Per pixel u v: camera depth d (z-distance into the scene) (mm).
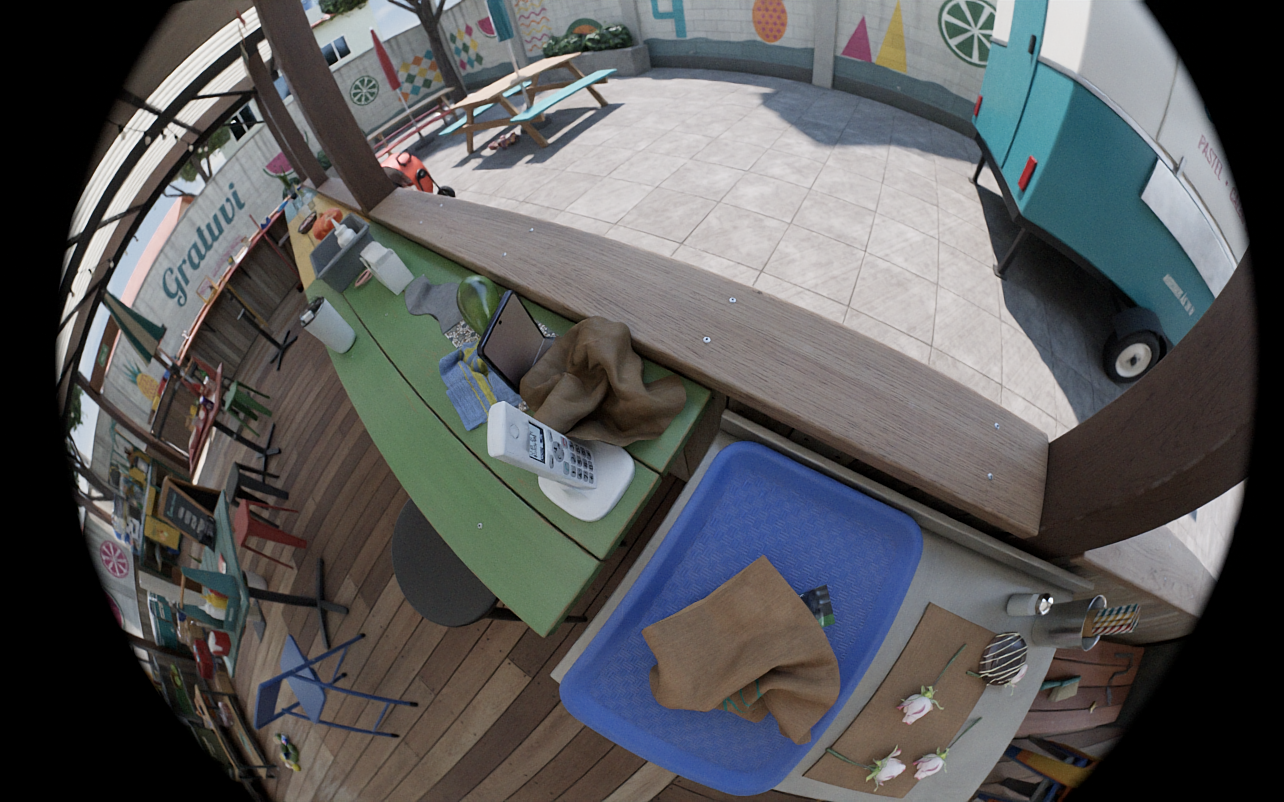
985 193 2145
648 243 2063
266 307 2659
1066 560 223
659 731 256
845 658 275
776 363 414
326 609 975
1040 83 680
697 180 2403
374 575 1150
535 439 308
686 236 2057
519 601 339
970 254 1751
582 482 364
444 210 764
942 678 223
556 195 2552
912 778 128
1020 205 1144
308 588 1062
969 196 2117
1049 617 181
